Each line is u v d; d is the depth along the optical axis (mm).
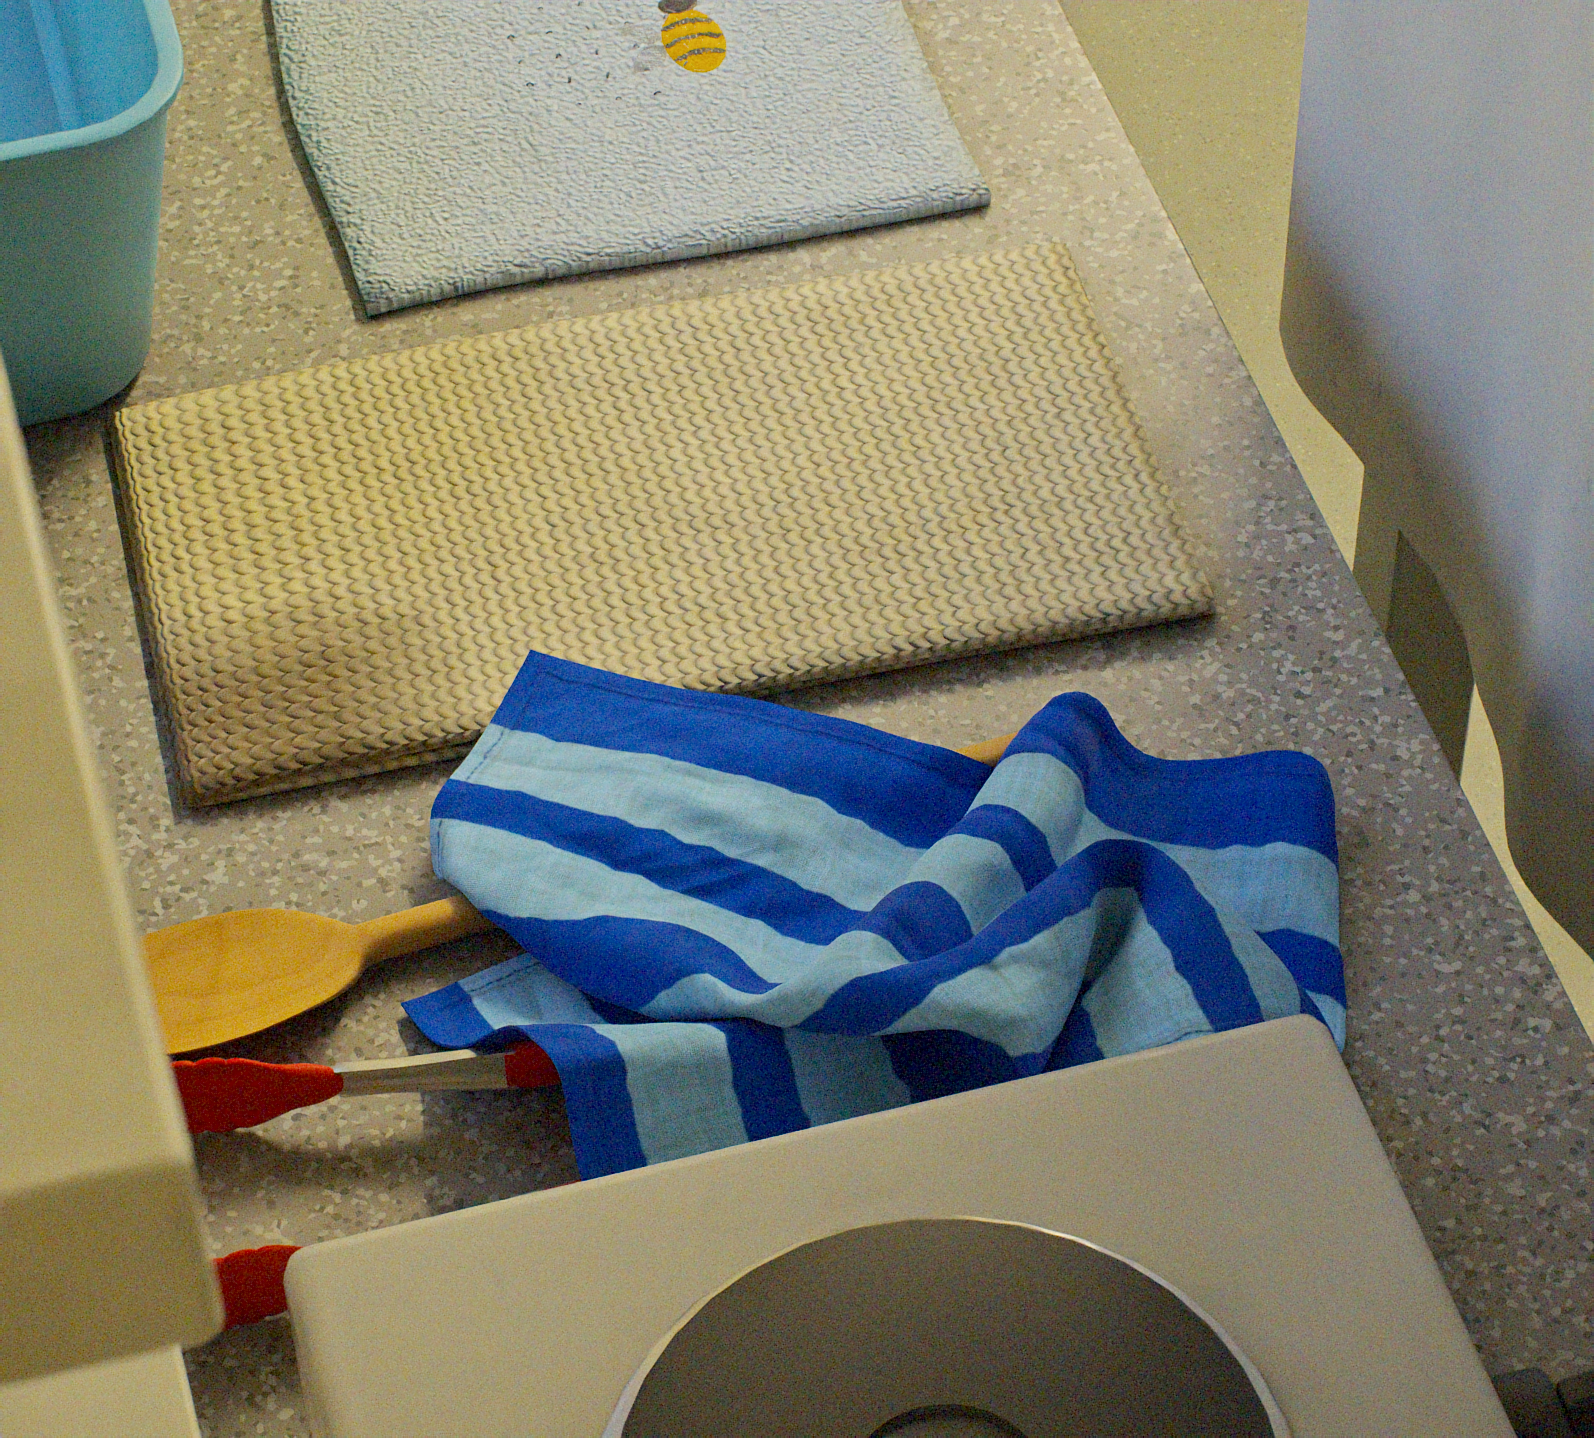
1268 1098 1070
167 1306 259
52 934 261
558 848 1202
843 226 1389
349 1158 1155
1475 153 1369
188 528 1300
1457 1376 1016
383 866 1221
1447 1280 1124
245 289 1379
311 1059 1177
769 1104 1126
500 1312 1032
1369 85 1433
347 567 1286
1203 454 1323
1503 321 1380
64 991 258
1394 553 1615
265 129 1430
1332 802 1214
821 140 1414
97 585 1295
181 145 1425
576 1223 1048
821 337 1348
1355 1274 1035
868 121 1419
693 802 1214
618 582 1280
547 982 1190
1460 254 1402
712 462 1313
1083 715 1223
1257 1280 1034
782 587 1278
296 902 1213
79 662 1274
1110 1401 1001
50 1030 256
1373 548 1639
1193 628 1276
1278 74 2846
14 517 284
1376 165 1449
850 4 1459
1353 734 1248
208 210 1404
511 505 1302
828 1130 1066
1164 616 1271
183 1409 606
